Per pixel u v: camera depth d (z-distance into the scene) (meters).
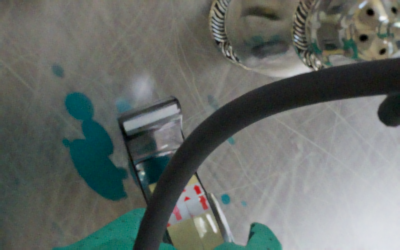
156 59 0.281
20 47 0.266
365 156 0.317
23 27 0.265
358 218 0.323
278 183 0.308
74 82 0.274
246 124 0.088
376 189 0.322
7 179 0.275
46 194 0.280
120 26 0.275
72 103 0.275
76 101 0.275
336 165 0.314
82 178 0.283
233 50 0.255
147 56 0.280
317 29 0.187
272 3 0.223
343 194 0.318
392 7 0.186
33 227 0.281
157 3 0.277
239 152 0.300
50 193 0.280
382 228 0.328
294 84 0.081
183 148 0.095
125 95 0.281
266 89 0.084
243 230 0.308
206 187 0.299
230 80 0.292
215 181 0.299
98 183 0.284
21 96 0.270
